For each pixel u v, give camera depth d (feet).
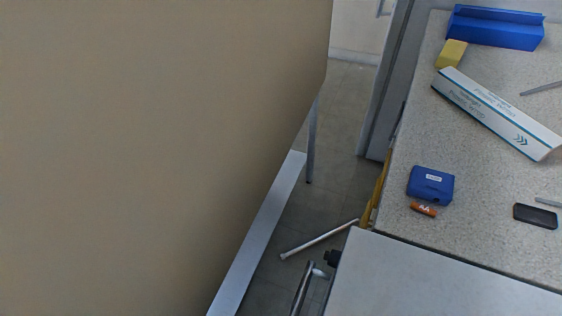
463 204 1.985
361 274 1.769
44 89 0.755
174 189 1.425
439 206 1.990
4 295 0.818
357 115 6.681
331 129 6.499
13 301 0.847
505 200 1.979
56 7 0.725
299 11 2.264
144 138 1.136
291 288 4.656
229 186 2.024
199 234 1.819
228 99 1.651
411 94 2.622
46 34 0.722
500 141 2.259
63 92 0.802
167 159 1.306
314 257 4.910
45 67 0.742
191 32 1.204
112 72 0.922
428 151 2.255
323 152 6.152
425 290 1.693
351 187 5.622
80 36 0.799
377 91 4.569
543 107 2.421
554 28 3.014
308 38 2.676
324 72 3.703
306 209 5.428
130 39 0.947
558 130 2.277
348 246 1.873
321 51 3.251
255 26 1.688
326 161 6.014
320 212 5.372
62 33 0.755
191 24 1.189
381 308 1.657
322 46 3.227
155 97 1.125
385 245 1.859
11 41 0.662
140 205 1.231
